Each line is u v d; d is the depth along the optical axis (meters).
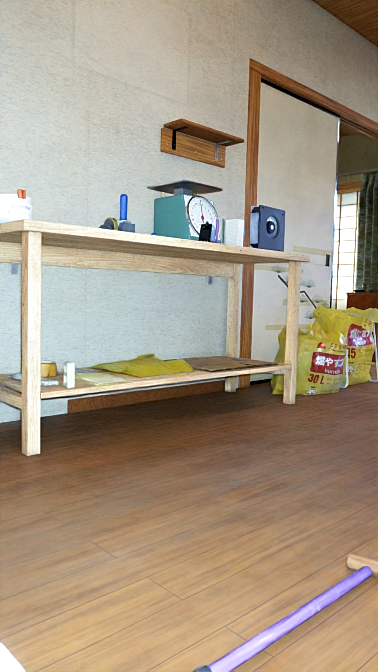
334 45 3.583
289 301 2.694
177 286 2.772
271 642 0.798
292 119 3.384
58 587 0.963
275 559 1.092
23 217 1.840
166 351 2.755
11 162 2.114
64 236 1.806
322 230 3.706
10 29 2.065
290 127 3.376
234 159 2.993
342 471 1.670
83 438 1.971
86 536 1.173
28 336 1.705
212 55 2.817
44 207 2.227
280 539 1.185
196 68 2.746
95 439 1.962
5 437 1.950
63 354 2.343
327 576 1.028
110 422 2.230
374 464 1.750
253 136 3.088
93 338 2.444
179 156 2.714
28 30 2.116
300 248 3.545
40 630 0.836
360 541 1.183
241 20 2.948
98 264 2.353
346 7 3.442
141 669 0.755
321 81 3.510
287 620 0.836
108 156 2.423
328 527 1.253
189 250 2.228
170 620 0.874
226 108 2.919
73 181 2.311
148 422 2.249
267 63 3.125
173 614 0.891
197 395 2.895
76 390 1.843
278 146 3.308
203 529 1.226
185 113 2.719
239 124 3.000
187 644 0.814
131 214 2.537
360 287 6.045
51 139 2.224
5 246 2.056
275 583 0.999
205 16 2.761
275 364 2.656
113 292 2.500
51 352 2.302
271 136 3.255
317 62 3.464
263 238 2.560
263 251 2.429
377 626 0.869
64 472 1.590
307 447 1.934
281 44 3.200
